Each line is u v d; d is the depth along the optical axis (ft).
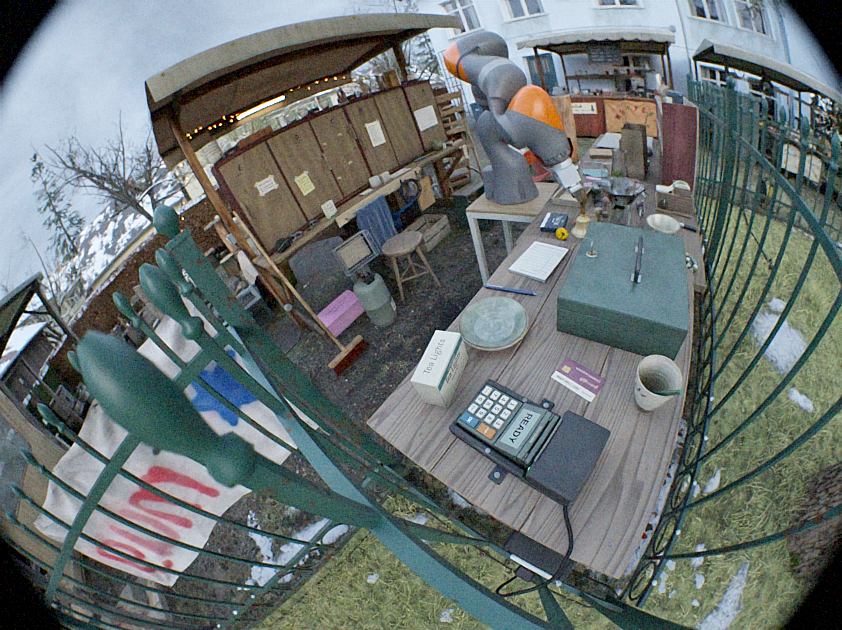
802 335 2.292
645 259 1.483
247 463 0.308
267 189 5.401
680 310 1.137
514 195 3.897
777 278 3.423
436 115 8.312
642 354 1.346
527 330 1.810
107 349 0.167
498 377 1.635
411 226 9.552
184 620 2.035
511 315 1.890
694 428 2.629
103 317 13.035
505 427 1.279
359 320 7.592
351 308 7.379
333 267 10.609
